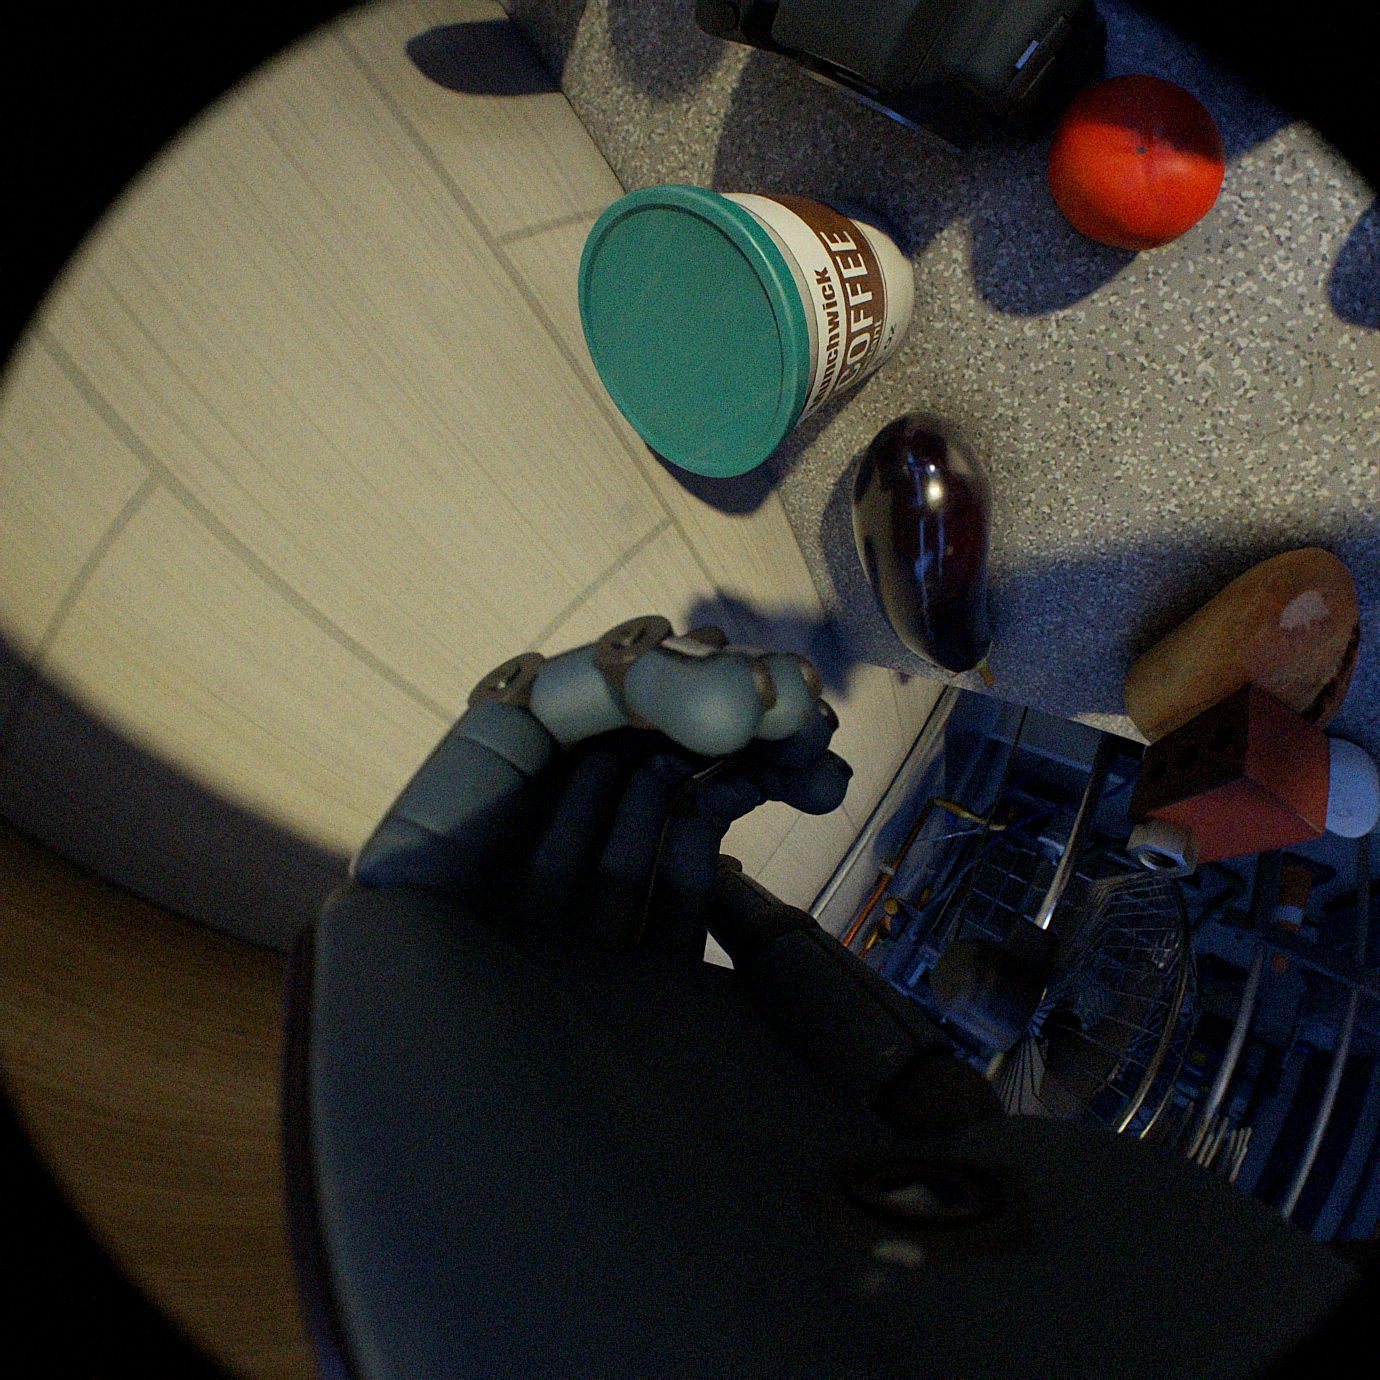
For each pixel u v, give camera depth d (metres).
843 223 0.083
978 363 0.135
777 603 0.350
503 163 0.079
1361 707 0.085
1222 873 1.091
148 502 0.054
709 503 0.263
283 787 0.132
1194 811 0.113
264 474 0.089
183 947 0.083
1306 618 0.075
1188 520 0.119
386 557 0.143
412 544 0.149
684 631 0.289
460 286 0.108
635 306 0.099
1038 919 0.384
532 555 0.195
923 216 0.088
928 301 0.122
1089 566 0.179
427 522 0.151
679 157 0.096
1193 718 0.128
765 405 0.114
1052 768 1.578
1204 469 0.098
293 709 0.129
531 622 0.208
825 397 0.132
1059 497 0.162
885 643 0.377
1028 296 0.096
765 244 0.066
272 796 0.128
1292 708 0.089
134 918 0.065
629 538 0.232
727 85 0.057
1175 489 0.115
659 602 0.265
